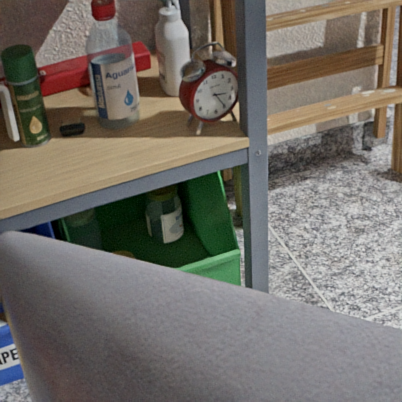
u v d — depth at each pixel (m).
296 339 0.573
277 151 1.829
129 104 1.308
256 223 1.456
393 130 1.802
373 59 1.719
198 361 0.586
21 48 1.207
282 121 1.592
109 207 1.716
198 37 1.553
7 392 1.479
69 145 1.314
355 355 0.563
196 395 0.587
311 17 1.450
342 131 1.864
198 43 1.563
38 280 0.630
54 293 0.625
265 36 1.188
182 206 1.754
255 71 1.226
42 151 1.307
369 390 0.554
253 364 0.575
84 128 1.327
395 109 1.760
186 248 1.708
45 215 1.258
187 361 0.588
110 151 1.299
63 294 0.622
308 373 0.565
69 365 0.636
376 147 1.934
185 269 1.469
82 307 0.617
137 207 1.747
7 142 1.328
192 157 1.295
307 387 0.563
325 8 1.463
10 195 1.235
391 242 1.715
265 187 1.405
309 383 0.563
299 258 1.687
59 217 1.272
